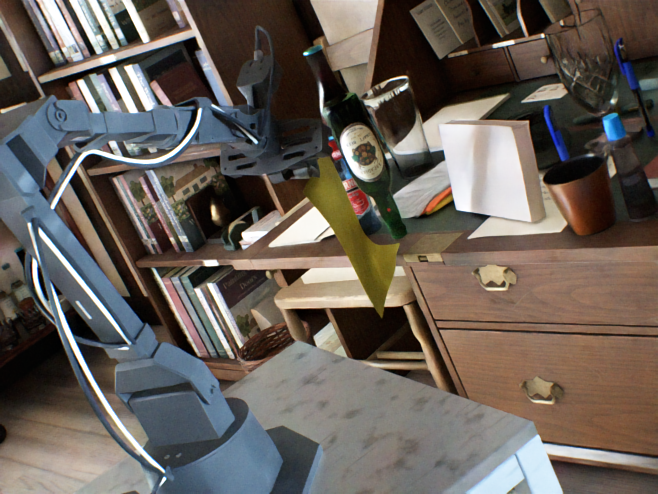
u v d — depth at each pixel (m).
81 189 3.952
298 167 1.359
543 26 2.053
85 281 0.992
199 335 3.347
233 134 1.245
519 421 1.045
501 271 1.969
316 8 2.686
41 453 3.489
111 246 4.032
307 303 2.447
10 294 4.179
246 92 1.341
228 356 3.307
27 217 0.959
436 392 1.163
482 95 2.120
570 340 1.948
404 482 1.033
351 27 2.641
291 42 2.700
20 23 3.090
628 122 1.644
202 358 3.393
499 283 1.989
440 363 2.301
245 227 3.010
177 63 2.947
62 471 3.297
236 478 1.080
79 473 3.235
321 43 2.628
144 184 3.138
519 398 2.126
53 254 1.000
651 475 2.134
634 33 1.877
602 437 2.027
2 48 3.792
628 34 1.886
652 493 2.085
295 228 1.837
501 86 2.122
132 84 2.974
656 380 1.862
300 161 1.319
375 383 1.240
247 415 1.107
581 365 1.963
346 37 2.670
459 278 2.056
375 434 1.136
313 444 1.153
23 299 4.068
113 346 1.047
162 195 3.099
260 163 1.348
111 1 2.839
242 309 3.185
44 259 0.947
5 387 4.203
